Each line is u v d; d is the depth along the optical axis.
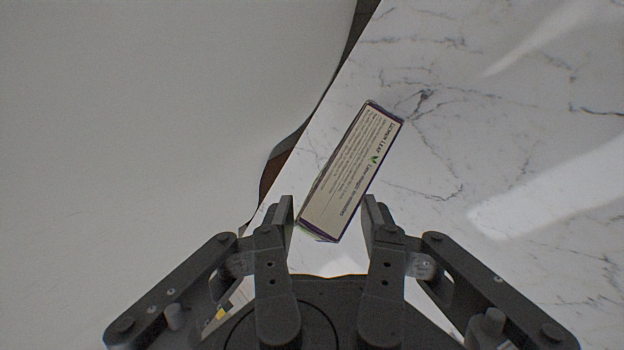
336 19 0.180
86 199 0.136
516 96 0.153
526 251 0.189
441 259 0.102
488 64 0.155
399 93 0.197
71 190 0.122
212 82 0.134
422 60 0.177
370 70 0.204
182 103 0.129
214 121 0.158
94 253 0.222
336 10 0.175
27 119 0.086
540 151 0.157
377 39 0.190
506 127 0.163
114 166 0.129
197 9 0.107
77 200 0.131
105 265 0.247
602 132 0.136
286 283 0.086
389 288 0.082
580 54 0.129
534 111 0.150
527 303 0.080
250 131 0.203
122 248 0.248
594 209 0.152
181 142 0.151
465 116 0.175
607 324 0.174
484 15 0.146
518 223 0.184
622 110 0.128
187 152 0.165
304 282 0.094
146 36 0.099
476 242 0.211
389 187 0.243
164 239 0.299
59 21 0.078
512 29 0.141
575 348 0.066
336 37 0.192
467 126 0.177
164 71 0.111
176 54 0.111
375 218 0.132
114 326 0.078
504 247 0.198
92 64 0.091
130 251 0.263
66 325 0.261
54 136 0.096
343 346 0.071
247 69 0.146
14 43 0.074
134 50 0.098
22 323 0.216
